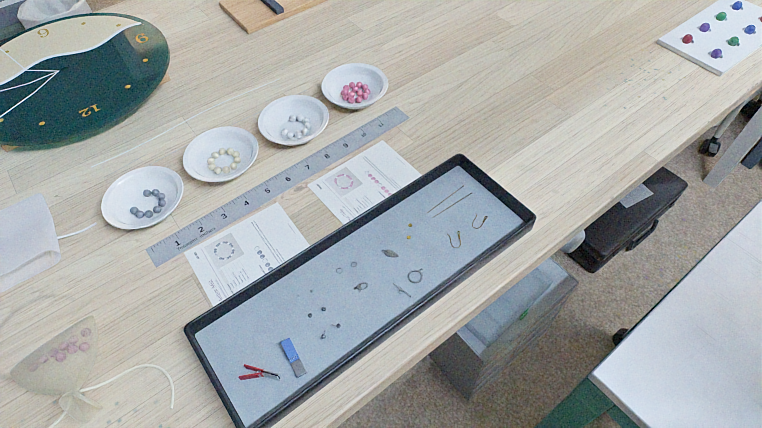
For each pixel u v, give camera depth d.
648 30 0.648
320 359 0.386
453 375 1.082
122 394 0.382
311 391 0.363
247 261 0.450
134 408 0.376
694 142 1.551
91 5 2.133
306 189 0.501
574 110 0.560
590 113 0.556
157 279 0.443
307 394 0.361
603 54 0.620
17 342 0.410
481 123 0.551
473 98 0.577
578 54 0.621
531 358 1.153
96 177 0.519
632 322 1.199
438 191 0.484
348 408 0.373
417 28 0.665
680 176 1.470
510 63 0.614
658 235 1.347
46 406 0.378
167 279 0.442
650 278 1.270
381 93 0.557
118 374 0.392
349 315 0.408
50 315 0.424
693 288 0.552
